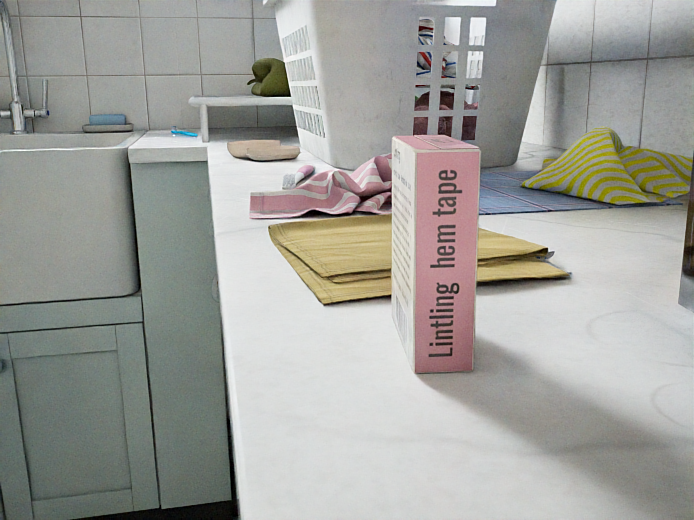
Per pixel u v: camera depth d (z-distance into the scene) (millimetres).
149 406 1481
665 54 943
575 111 1179
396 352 300
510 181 806
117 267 1393
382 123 896
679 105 922
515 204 653
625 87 1036
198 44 1889
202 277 1439
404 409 248
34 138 1736
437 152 256
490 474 206
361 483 202
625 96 1038
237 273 430
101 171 1340
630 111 1028
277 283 407
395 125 898
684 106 912
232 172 933
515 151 974
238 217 613
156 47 1868
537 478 204
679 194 686
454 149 257
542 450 219
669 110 942
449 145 267
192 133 1613
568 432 230
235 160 1083
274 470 209
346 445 223
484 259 431
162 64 1882
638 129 1012
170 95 1905
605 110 1091
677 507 189
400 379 273
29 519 1484
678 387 263
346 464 212
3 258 1342
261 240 521
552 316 344
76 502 1498
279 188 783
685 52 904
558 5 1213
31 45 1803
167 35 1867
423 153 255
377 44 856
